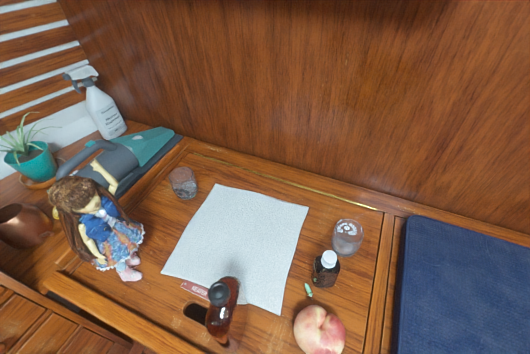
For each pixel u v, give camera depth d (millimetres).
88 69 824
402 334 486
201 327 534
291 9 549
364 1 490
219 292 379
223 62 704
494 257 588
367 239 676
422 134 620
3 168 841
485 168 615
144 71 845
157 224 708
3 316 524
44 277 607
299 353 503
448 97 544
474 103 533
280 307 556
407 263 583
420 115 592
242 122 826
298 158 835
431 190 716
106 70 916
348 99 634
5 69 757
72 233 449
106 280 601
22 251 653
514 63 466
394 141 661
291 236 677
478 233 636
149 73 842
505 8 424
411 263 582
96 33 816
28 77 806
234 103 786
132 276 592
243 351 505
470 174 640
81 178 421
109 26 776
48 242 670
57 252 651
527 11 416
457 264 574
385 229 696
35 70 812
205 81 773
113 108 926
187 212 737
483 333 481
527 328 485
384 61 546
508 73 479
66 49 855
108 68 905
